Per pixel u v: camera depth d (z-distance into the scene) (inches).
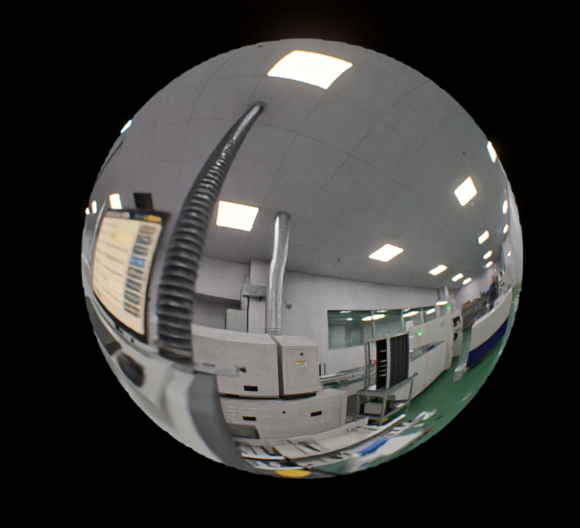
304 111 51.48
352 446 11.07
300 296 175.68
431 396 51.83
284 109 50.14
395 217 110.88
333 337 250.07
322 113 52.30
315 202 100.57
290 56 18.38
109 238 7.80
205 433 3.22
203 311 153.31
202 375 12.49
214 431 3.99
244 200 96.05
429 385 76.04
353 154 70.96
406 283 241.25
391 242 139.32
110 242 7.88
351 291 203.67
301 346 52.43
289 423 36.35
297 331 159.37
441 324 112.12
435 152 57.71
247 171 78.35
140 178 59.14
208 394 7.44
